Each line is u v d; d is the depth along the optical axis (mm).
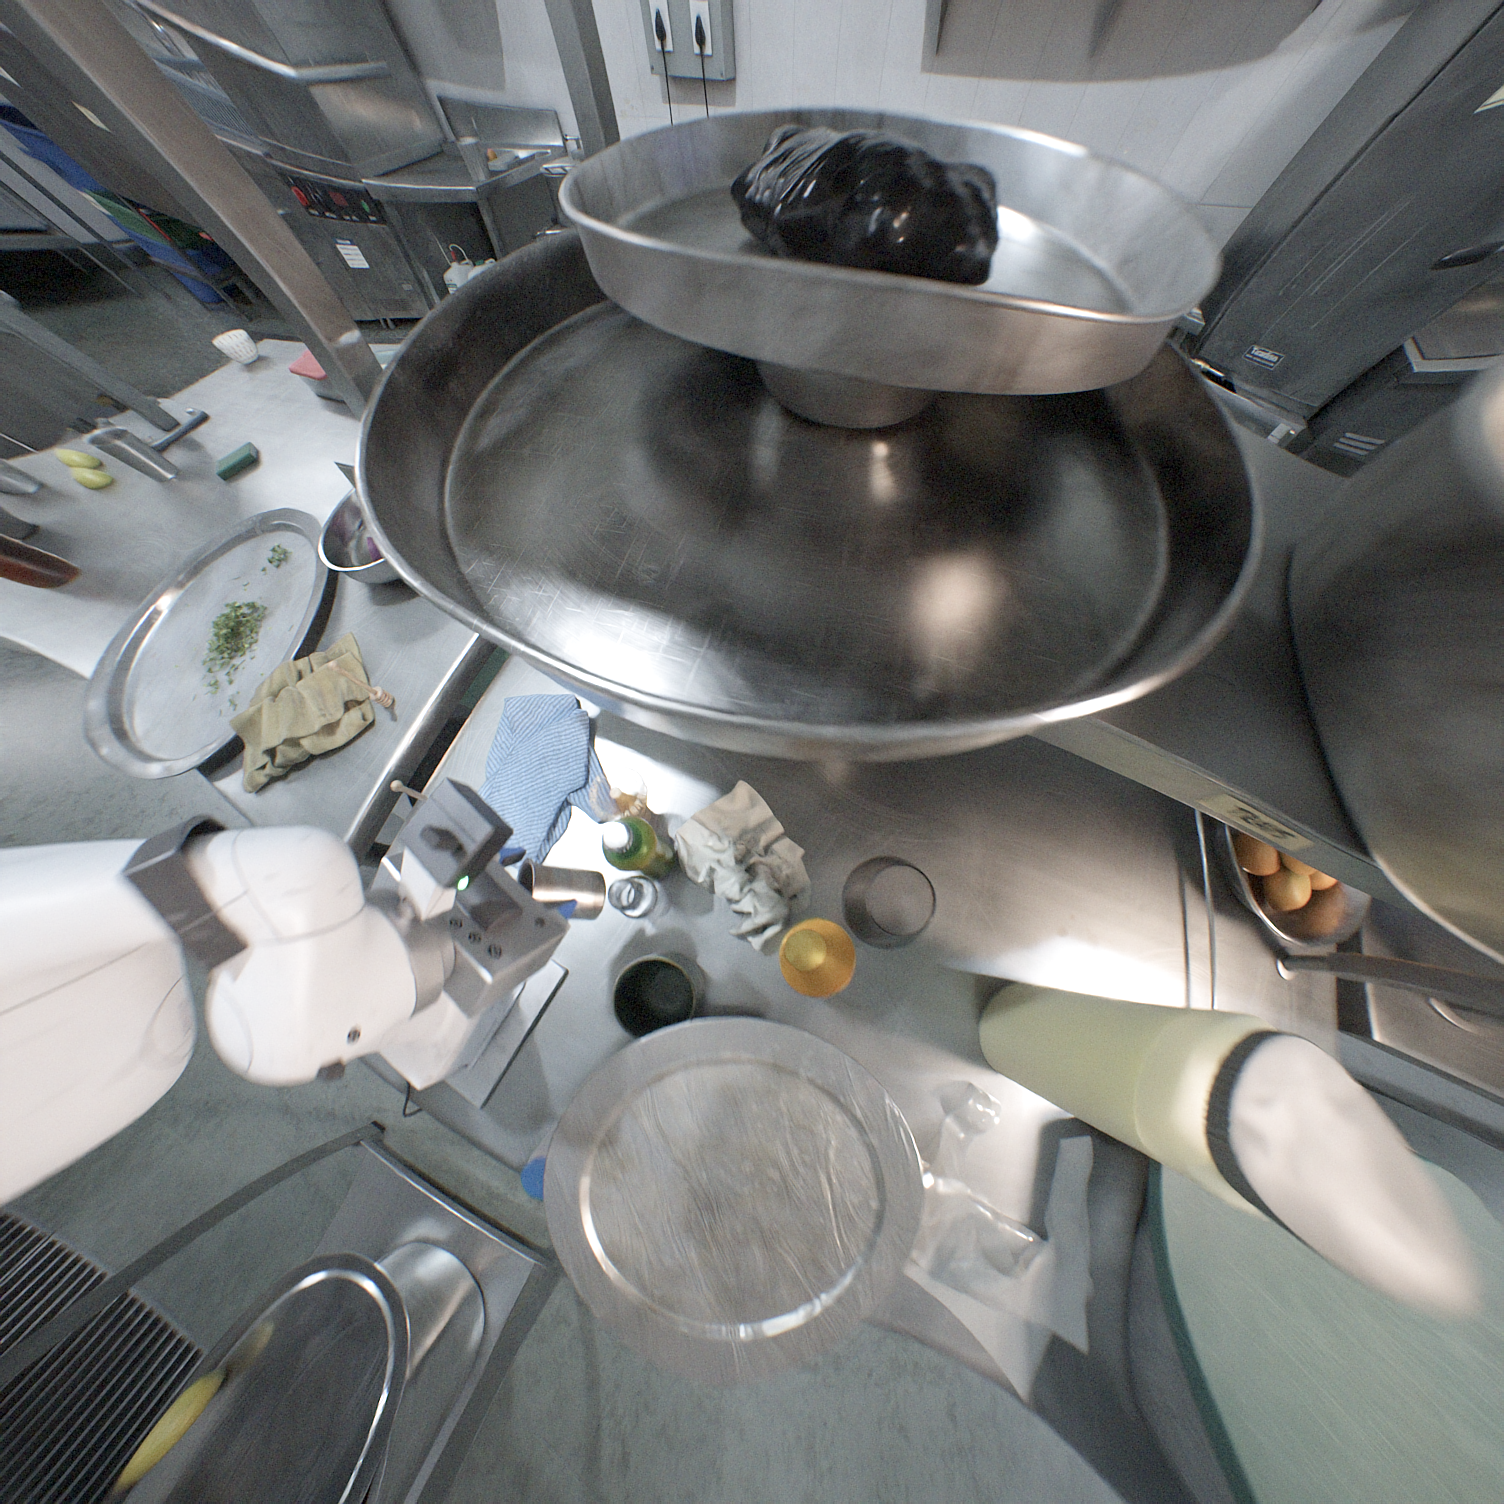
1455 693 154
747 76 1481
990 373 196
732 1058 365
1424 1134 1064
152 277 3272
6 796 1451
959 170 200
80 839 1385
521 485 286
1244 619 256
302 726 558
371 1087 1147
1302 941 449
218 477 826
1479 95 938
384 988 210
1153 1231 328
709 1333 279
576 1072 489
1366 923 519
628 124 1739
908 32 1281
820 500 278
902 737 147
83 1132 136
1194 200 1319
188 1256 975
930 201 189
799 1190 330
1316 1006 482
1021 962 530
